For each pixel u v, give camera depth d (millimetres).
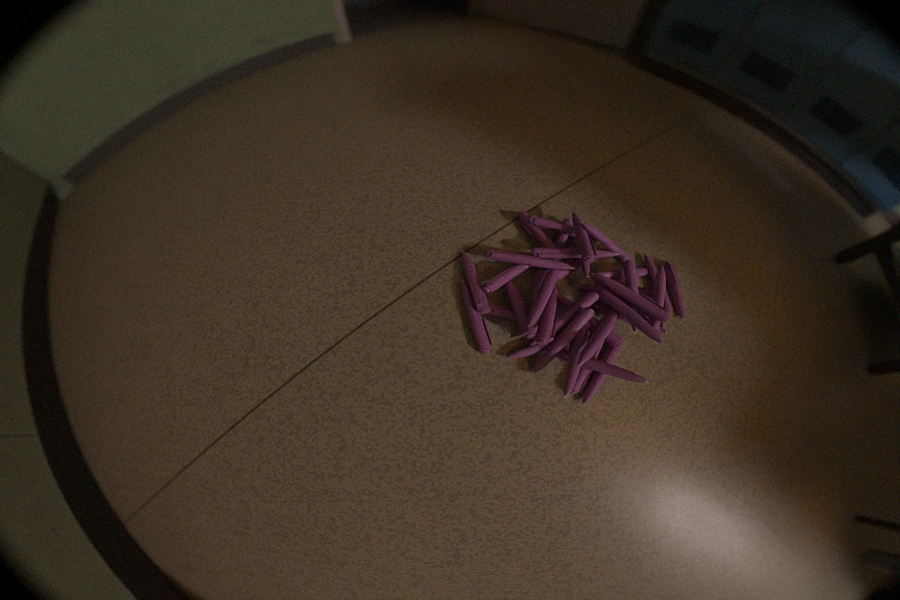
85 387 291
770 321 353
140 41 290
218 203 422
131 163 518
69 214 459
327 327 343
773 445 282
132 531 209
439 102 528
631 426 304
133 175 490
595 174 444
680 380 323
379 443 297
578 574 233
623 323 349
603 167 453
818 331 348
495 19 970
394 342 338
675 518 256
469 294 345
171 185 454
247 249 384
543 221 358
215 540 230
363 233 391
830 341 340
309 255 379
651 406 312
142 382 305
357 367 327
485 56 672
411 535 257
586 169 448
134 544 195
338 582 224
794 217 451
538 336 297
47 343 304
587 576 231
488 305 331
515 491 279
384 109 518
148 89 474
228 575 208
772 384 316
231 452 282
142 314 344
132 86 417
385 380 323
